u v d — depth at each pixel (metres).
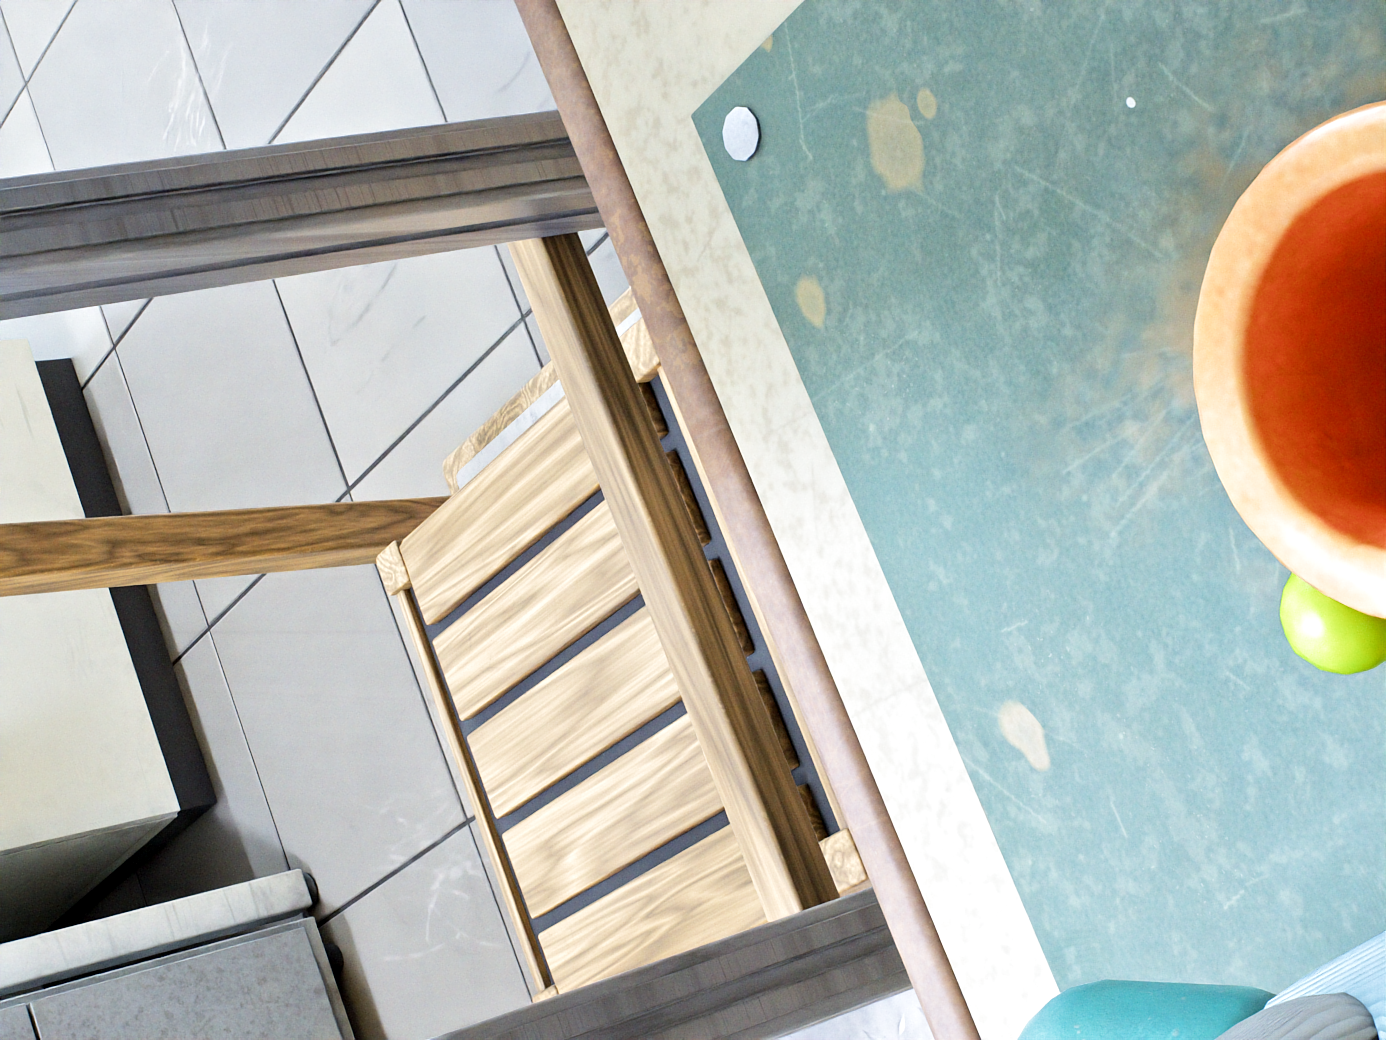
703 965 1.012
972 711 0.357
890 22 0.353
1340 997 0.113
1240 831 0.321
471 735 1.492
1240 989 0.164
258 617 2.354
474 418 2.022
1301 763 0.312
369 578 2.184
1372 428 0.269
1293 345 0.266
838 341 0.370
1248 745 0.318
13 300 1.038
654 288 0.407
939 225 0.350
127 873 2.631
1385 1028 0.111
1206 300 0.266
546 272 1.197
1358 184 0.251
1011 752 0.352
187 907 2.237
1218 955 0.327
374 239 1.129
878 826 0.380
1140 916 0.337
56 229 1.026
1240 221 0.261
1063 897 0.348
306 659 2.291
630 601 1.364
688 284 0.400
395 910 2.221
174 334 2.418
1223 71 0.308
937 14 0.346
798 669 0.390
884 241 0.360
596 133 0.415
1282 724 0.314
